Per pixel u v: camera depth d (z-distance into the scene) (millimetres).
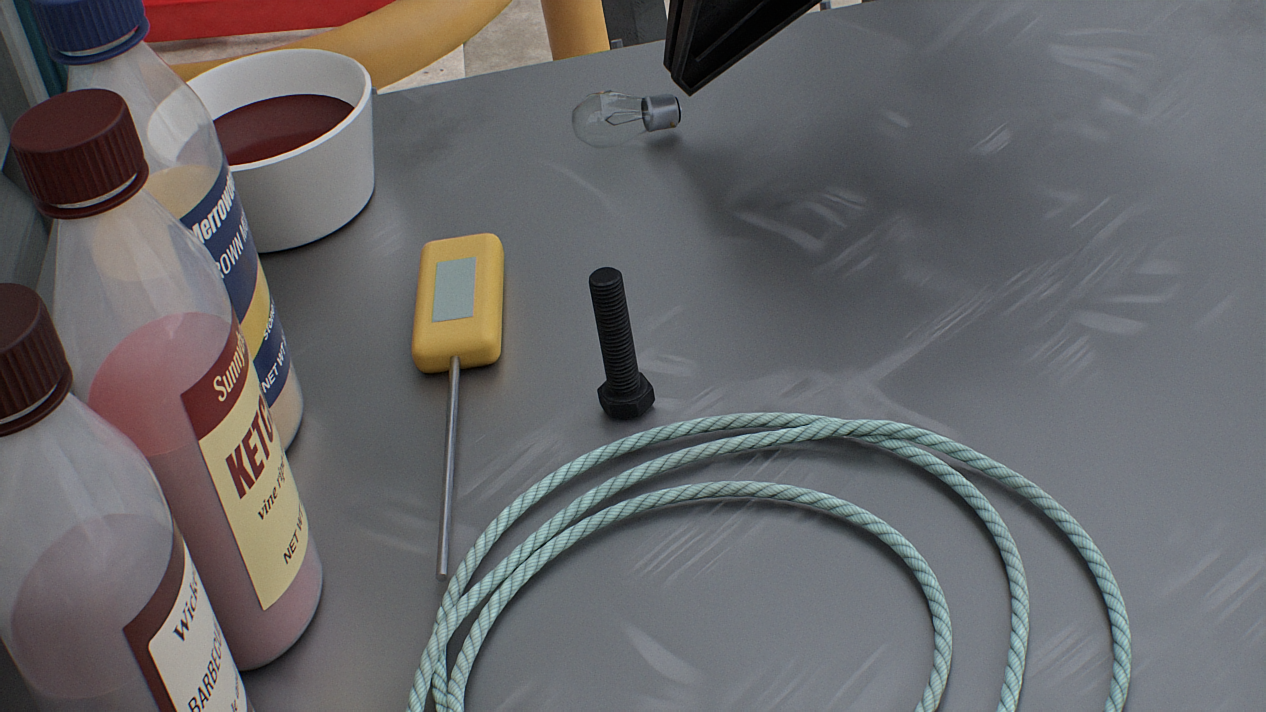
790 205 789
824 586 615
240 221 669
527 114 879
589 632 615
